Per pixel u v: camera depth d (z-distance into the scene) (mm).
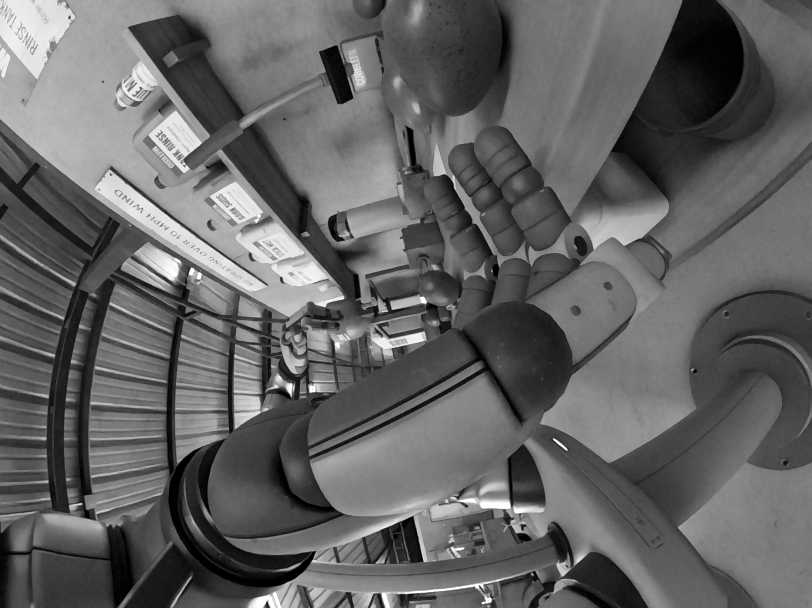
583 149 69
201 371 2291
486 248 100
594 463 231
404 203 421
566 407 1398
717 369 305
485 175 76
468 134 147
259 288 1181
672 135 173
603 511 156
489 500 347
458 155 76
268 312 4685
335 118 494
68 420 531
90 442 666
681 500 143
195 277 2236
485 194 79
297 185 674
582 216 356
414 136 380
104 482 643
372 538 4864
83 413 653
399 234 1053
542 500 296
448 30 50
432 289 318
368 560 4260
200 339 2374
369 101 468
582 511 184
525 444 380
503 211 79
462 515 5435
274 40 261
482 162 66
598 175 366
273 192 553
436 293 321
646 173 362
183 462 55
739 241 244
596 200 341
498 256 96
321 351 6135
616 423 879
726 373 275
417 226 414
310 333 5886
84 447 574
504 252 88
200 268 890
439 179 91
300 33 266
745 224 213
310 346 5732
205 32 177
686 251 326
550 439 333
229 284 1086
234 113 366
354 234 534
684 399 486
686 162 243
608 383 943
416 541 6730
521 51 57
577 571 130
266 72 324
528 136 83
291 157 570
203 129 281
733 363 255
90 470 553
